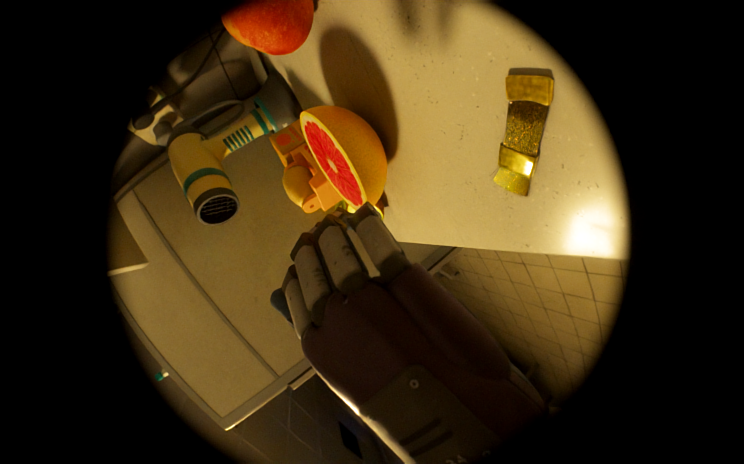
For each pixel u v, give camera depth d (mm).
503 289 1822
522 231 139
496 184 135
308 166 331
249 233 533
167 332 482
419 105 146
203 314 506
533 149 98
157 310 476
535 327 1728
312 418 3016
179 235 491
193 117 385
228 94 486
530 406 62
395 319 74
